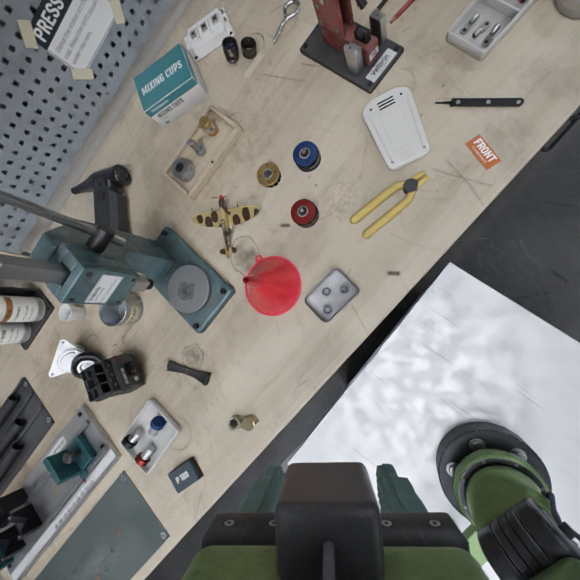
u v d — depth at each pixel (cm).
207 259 65.4
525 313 56.3
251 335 61.2
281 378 58.8
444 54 52.5
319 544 8.9
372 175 55.3
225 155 64.7
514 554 34.6
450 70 52.0
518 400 55.9
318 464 12.2
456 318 59.8
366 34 50.3
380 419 63.3
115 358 62.8
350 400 65.4
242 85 64.9
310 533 9.0
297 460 68.4
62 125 69.0
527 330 56.1
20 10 51.7
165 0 65.1
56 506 73.7
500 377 57.0
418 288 136.0
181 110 68.0
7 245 77.5
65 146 69.8
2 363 84.8
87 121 69.6
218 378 63.1
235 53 62.9
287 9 62.5
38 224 79.5
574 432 53.1
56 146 68.5
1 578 94.1
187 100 66.2
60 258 39.5
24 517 73.5
